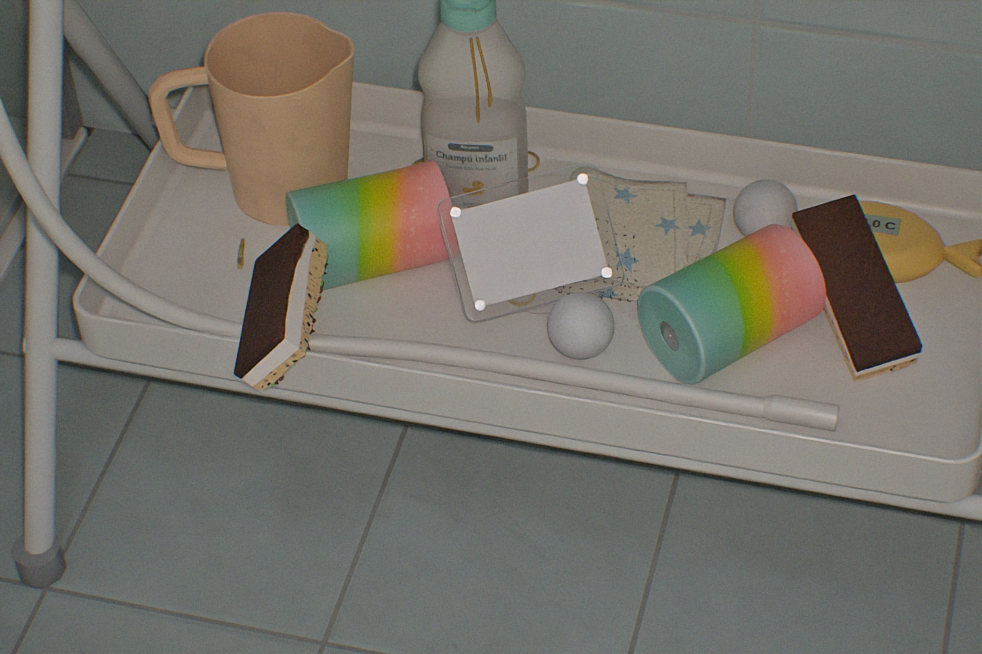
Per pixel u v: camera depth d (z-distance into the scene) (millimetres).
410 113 1514
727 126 1618
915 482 1269
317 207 1377
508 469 1518
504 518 1488
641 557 1460
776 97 1585
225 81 1443
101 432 1556
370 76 1674
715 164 1475
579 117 1477
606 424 1304
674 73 1594
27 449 1426
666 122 1630
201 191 1492
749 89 1587
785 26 1537
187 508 1504
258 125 1391
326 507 1500
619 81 1613
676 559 1457
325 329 1394
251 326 1308
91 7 1698
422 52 1643
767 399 1317
